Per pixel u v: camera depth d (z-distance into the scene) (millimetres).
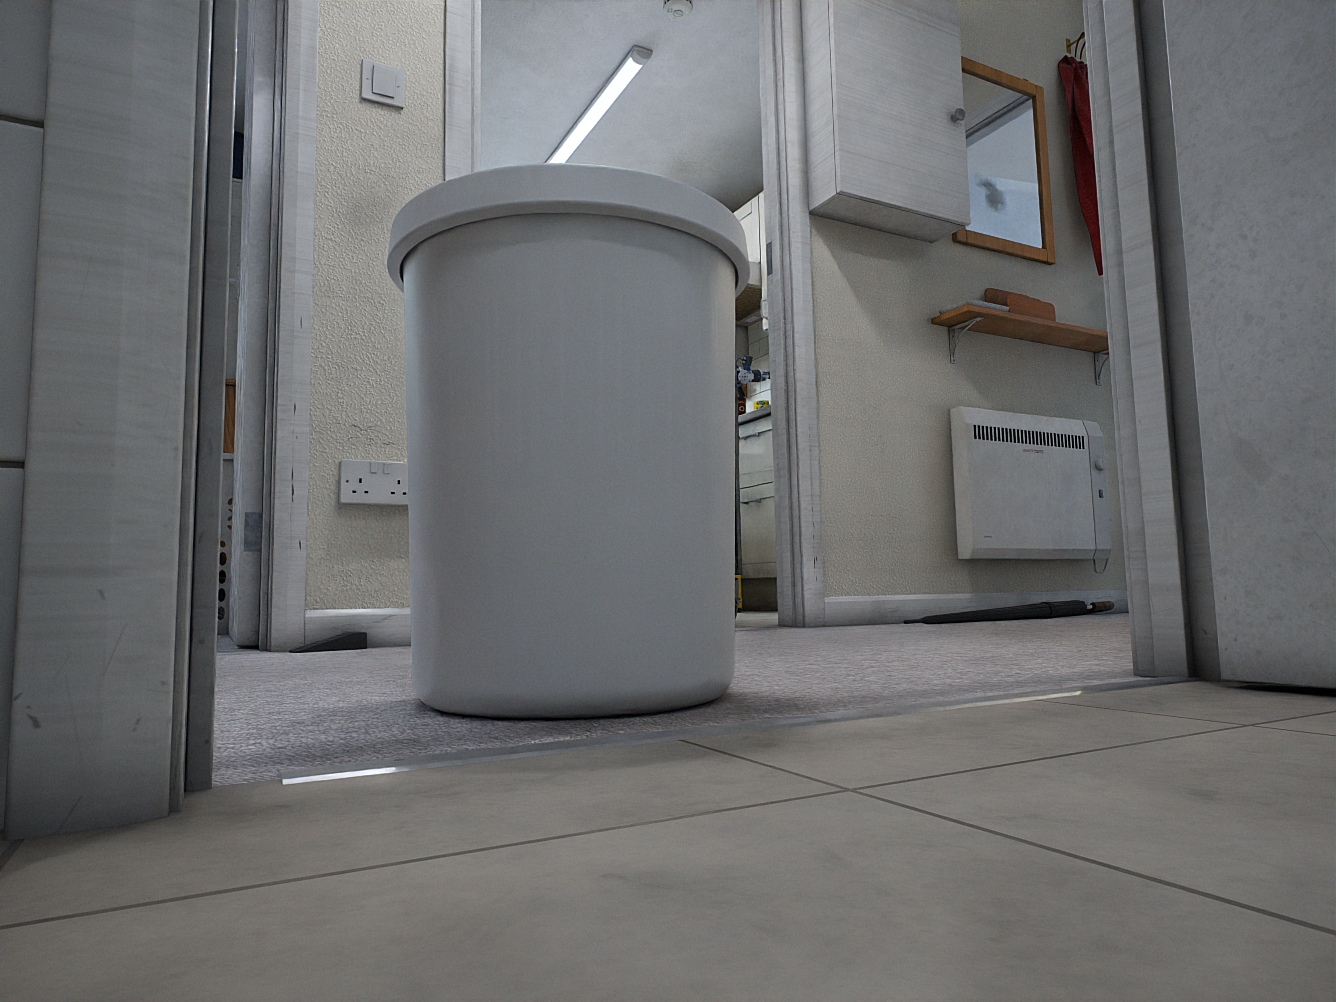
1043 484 2496
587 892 267
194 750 423
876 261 2389
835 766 448
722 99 3987
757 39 3558
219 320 447
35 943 235
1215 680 797
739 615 3248
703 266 711
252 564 1671
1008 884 266
